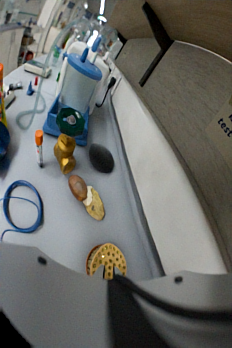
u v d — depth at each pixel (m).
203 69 0.186
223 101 0.146
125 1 0.211
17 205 0.062
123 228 0.216
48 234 0.092
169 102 0.257
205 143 0.170
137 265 0.171
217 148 0.149
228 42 0.088
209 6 0.063
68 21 2.033
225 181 0.127
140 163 0.209
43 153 0.156
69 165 0.195
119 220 0.223
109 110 0.559
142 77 0.360
